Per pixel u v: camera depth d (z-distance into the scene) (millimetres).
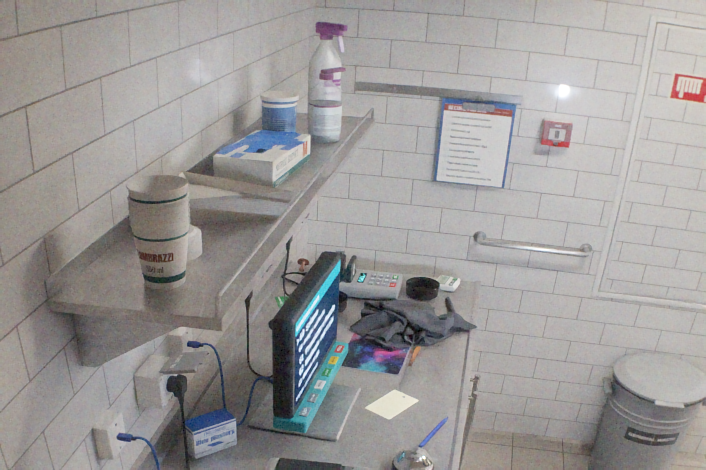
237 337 2031
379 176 2574
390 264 2768
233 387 1840
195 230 1209
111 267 1171
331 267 1650
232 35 1607
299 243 2653
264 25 1813
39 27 897
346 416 1734
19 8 842
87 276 1141
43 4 890
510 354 2900
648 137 2310
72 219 1101
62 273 1095
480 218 2597
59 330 1121
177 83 1376
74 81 1018
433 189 2566
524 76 2278
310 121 1821
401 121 2444
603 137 2345
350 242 2744
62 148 1029
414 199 2601
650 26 2098
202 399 1791
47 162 999
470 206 2578
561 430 3069
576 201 2493
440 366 1960
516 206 2546
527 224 2577
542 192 2498
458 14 2199
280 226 1341
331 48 1922
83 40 1012
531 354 2883
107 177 1184
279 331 1442
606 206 2482
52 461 1155
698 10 2039
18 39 860
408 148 2495
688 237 2482
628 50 2161
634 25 2111
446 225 2637
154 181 1074
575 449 3028
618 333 2758
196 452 1584
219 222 1344
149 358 1481
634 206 2458
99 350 1184
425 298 2270
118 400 1377
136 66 1196
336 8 2253
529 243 2617
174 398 1673
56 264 1079
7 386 999
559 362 2880
